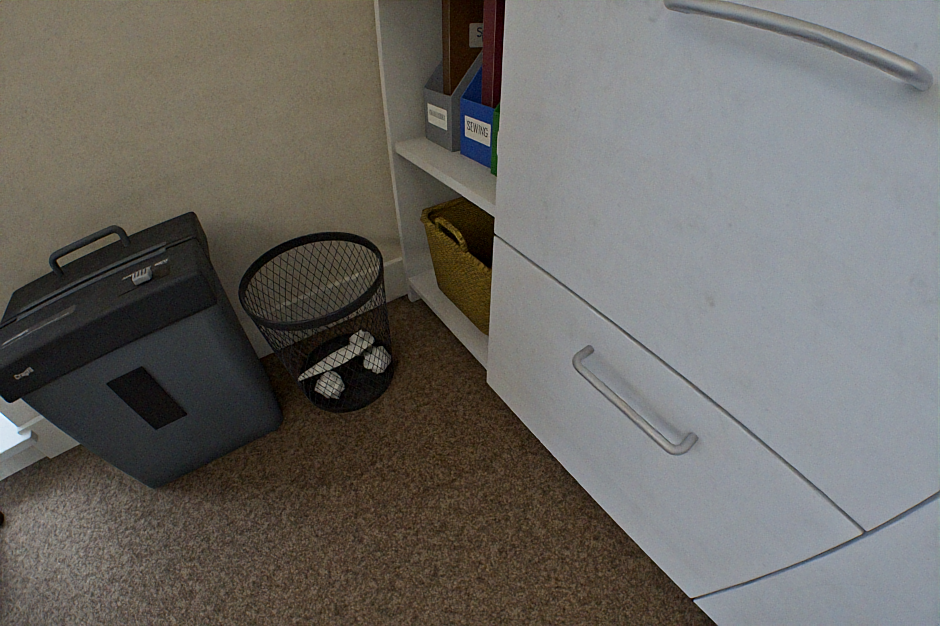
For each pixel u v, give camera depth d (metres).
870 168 0.146
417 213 0.798
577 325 0.411
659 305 0.308
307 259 0.750
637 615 0.460
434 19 0.566
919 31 0.095
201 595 0.434
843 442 0.206
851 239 0.168
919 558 0.160
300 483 0.596
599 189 0.310
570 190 0.338
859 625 0.209
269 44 0.479
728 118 0.200
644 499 0.432
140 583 0.421
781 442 0.250
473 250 0.905
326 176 0.673
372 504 0.580
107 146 0.406
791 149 0.178
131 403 0.429
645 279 0.309
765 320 0.233
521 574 0.510
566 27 0.261
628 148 0.270
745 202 0.215
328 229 0.741
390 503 0.584
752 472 0.283
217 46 0.434
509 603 0.478
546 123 0.326
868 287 0.168
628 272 0.322
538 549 0.539
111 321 0.356
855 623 0.213
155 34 0.368
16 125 0.293
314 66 0.542
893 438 0.173
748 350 0.252
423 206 0.797
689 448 0.317
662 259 0.287
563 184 0.342
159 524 0.501
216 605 0.428
